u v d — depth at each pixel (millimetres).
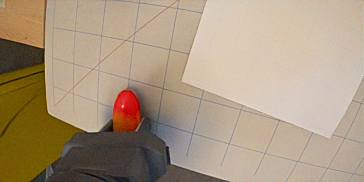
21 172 773
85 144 184
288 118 219
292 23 188
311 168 229
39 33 407
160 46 236
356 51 174
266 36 200
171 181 1464
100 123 298
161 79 248
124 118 230
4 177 682
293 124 219
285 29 192
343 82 188
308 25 183
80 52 270
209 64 226
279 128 226
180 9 217
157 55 240
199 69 231
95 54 264
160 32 231
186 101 248
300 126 217
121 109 226
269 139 234
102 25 248
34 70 975
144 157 178
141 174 162
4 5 419
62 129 1101
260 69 212
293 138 225
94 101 288
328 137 210
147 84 256
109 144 183
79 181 118
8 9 418
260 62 210
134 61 251
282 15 188
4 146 732
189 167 278
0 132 720
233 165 258
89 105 294
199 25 216
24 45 1491
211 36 216
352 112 194
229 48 215
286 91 211
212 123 248
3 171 688
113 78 267
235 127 241
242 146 246
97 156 169
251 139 240
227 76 224
